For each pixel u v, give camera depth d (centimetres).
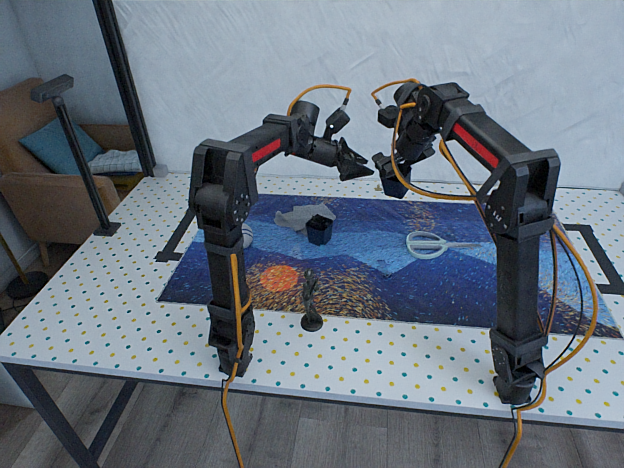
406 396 80.9
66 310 102.3
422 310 98.2
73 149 112.1
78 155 112.8
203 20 124.7
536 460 141.6
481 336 91.7
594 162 133.1
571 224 122.8
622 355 86.2
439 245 115.0
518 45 117.0
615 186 136.1
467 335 92.0
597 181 136.5
